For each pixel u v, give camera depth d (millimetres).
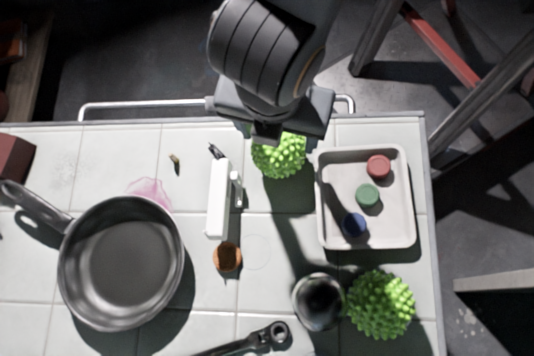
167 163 689
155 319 615
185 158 687
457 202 1421
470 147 1278
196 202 661
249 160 669
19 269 671
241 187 645
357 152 633
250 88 321
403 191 604
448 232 1396
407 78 1377
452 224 1402
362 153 635
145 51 1803
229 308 604
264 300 600
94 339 620
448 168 1271
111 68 1803
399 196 612
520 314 1292
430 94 1349
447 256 1374
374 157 619
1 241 691
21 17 1669
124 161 702
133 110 1723
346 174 635
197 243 640
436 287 571
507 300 1309
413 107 1344
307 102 430
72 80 1815
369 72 1404
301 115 428
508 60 878
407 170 626
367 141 649
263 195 648
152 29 1833
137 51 1810
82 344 620
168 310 616
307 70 303
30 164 727
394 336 505
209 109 754
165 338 605
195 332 601
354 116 665
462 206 1414
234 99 438
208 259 630
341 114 669
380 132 650
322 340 573
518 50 850
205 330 600
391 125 651
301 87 315
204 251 635
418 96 1353
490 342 1281
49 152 729
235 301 606
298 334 580
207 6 1826
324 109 427
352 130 658
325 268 601
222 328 597
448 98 1336
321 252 609
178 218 657
